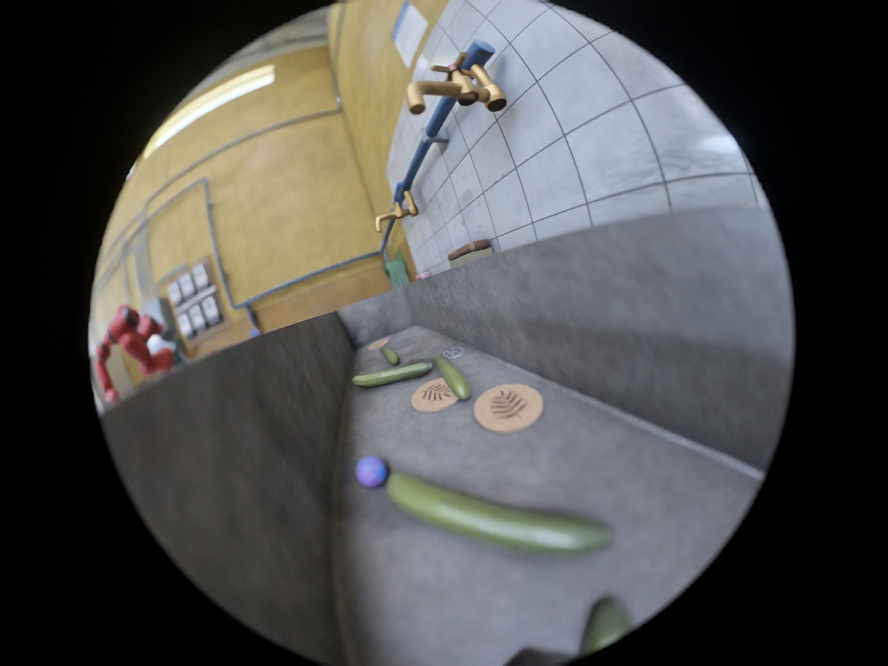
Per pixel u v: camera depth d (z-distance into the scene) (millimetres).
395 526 143
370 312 929
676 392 115
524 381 309
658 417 135
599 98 106
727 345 67
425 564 105
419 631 51
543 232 300
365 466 188
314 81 890
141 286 649
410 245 959
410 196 617
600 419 185
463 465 197
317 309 1475
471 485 171
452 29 136
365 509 166
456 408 300
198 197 807
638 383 153
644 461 117
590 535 76
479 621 55
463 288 439
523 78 156
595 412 197
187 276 889
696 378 96
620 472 122
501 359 394
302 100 936
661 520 65
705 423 86
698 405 94
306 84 871
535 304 263
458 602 72
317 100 998
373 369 579
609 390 189
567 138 178
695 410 97
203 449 69
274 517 92
